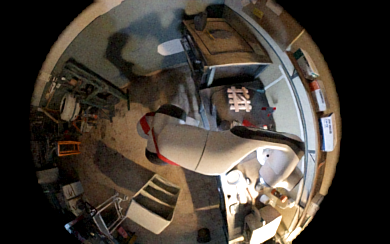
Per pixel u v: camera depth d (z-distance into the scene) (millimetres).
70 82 617
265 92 732
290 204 381
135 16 525
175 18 702
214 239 1424
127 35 748
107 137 1822
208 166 191
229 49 520
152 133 292
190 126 228
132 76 1625
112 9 301
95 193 1809
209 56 529
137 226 1632
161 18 663
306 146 351
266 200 574
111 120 1793
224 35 515
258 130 185
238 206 690
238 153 180
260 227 412
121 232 1288
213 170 194
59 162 2181
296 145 139
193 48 655
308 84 199
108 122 1840
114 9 314
